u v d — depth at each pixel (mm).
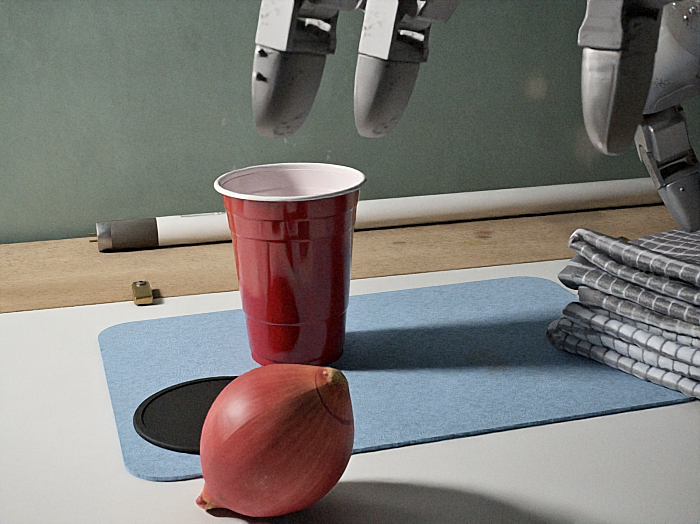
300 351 702
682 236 762
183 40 1003
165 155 1028
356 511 547
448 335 761
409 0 415
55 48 980
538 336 755
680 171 658
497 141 1098
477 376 693
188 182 1040
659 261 663
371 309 813
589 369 700
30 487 578
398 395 669
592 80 340
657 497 553
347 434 525
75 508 556
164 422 636
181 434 621
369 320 792
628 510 542
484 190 1110
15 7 963
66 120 999
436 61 1061
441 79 1067
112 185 1025
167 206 1042
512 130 1098
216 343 757
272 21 378
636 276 674
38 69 982
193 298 854
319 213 669
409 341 752
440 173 1094
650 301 667
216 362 725
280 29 376
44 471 594
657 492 558
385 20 419
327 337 707
